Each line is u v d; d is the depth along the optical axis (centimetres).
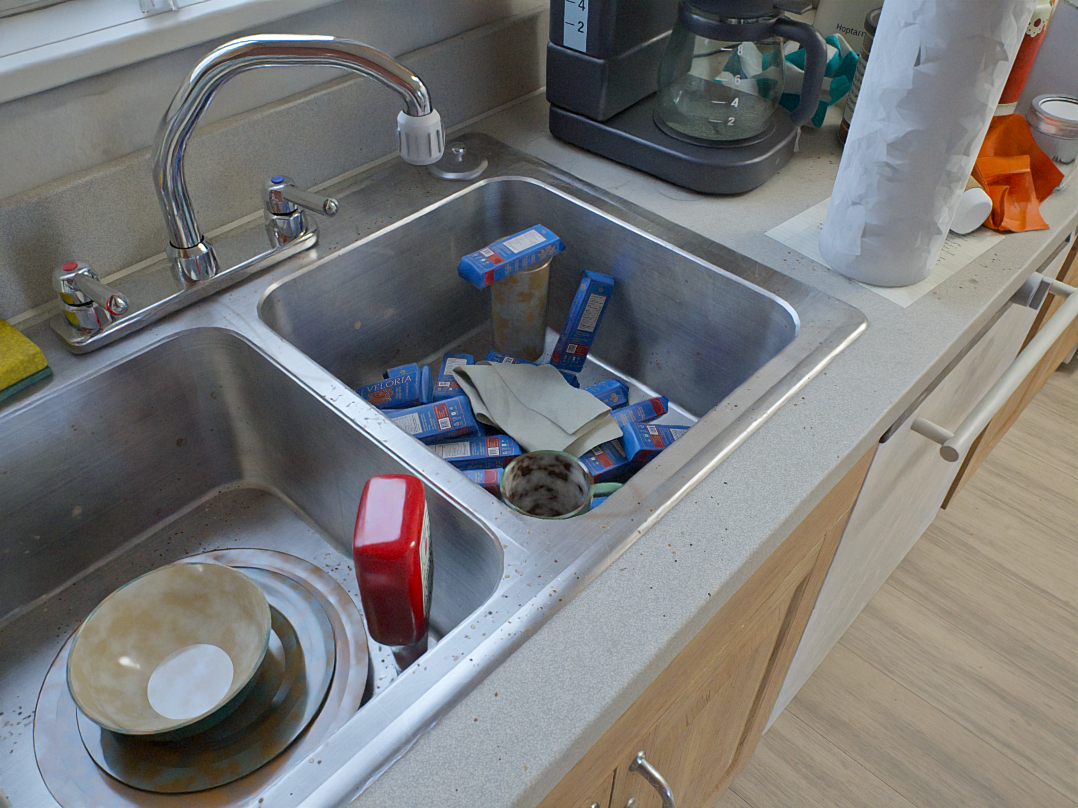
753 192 96.4
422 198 93.7
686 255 87.2
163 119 70.1
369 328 93.4
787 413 70.9
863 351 76.8
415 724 50.7
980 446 159.3
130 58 73.2
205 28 76.6
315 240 86.2
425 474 65.0
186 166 82.6
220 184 86.2
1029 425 202.5
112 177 77.9
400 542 57.1
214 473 86.3
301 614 74.9
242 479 88.0
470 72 103.5
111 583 79.2
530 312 95.3
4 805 64.7
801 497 64.4
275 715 68.3
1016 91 112.5
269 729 67.4
